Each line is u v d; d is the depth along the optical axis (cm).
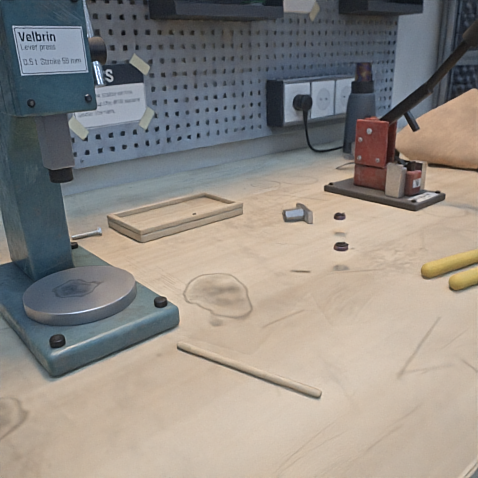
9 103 36.3
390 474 27.5
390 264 54.8
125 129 91.1
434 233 63.6
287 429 31.1
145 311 42.0
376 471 27.8
